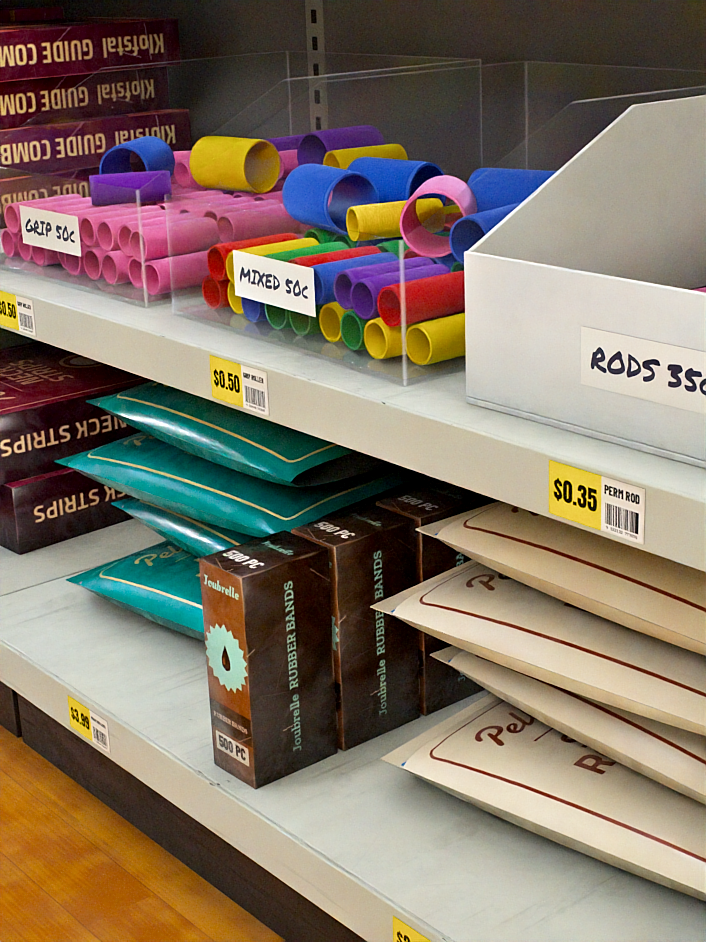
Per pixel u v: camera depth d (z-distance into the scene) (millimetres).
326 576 1075
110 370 1620
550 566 942
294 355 975
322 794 1068
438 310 929
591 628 946
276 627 1055
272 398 950
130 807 1314
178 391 1292
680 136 925
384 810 1046
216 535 1286
